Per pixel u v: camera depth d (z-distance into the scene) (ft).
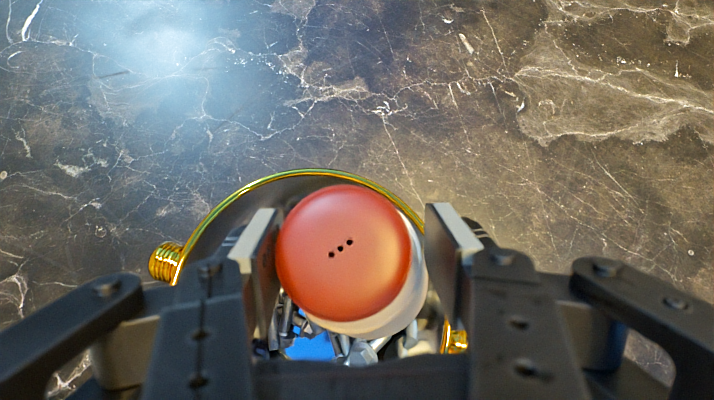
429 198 1.564
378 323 0.410
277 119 1.653
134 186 1.579
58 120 1.654
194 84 1.696
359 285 0.332
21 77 1.707
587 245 1.515
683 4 1.797
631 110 1.660
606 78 1.699
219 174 1.591
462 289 0.296
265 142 1.626
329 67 1.715
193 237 0.880
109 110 1.665
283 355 1.362
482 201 1.560
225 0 1.806
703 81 1.695
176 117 1.656
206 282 0.249
